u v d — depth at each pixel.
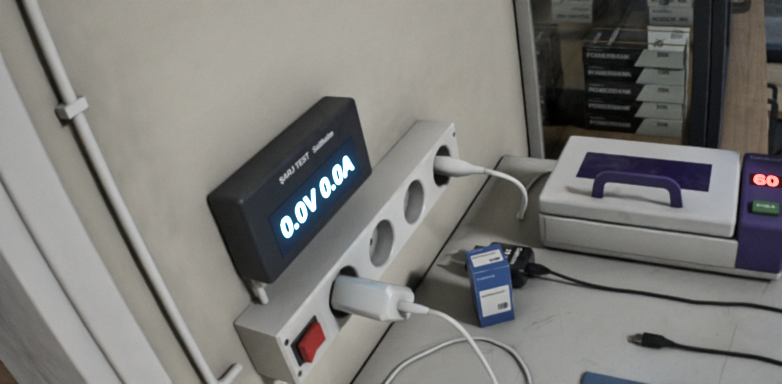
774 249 0.540
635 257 0.622
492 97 0.804
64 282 0.296
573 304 0.599
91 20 0.304
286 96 0.452
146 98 0.343
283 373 0.431
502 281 0.569
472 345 0.435
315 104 0.475
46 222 0.284
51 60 0.278
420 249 0.669
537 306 0.606
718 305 0.556
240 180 0.397
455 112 0.709
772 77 1.876
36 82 0.281
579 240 0.643
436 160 0.583
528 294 0.623
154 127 0.350
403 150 0.584
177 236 0.374
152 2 0.338
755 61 1.151
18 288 0.285
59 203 0.289
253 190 0.387
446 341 0.586
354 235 0.486
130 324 0.335
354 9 0.514
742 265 0.566
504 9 0.812
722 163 0.626
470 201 0.776
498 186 0.793
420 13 0.613
